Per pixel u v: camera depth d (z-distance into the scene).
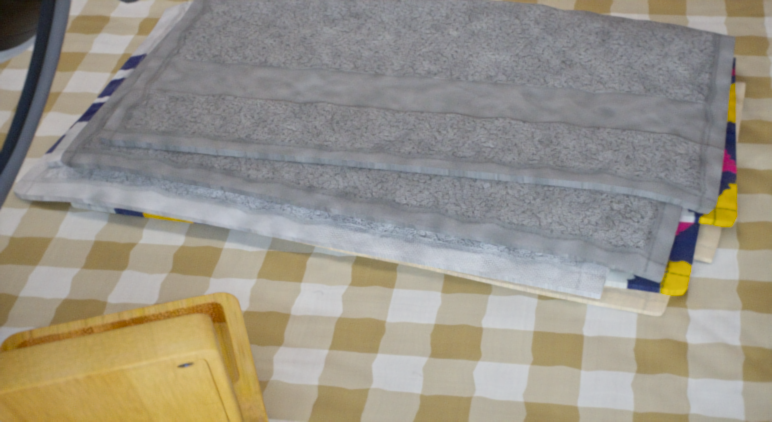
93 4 0.720
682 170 0.535
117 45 0.684
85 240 0.560
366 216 0.533
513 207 0.527
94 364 0.319
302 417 0.473
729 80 0.584
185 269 0.541
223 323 0.496
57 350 0.320
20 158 0.312
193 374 0.337
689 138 0.551
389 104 0.581
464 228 0.522
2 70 0.672
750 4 0.678
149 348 0.321
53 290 0.535
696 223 0.532
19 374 0.317
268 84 0.600
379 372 0.488
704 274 0.519
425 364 0.490
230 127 0.574
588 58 0.597
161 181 0.567
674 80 0.581
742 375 0.476
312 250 0.545
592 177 0.530
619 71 0.588
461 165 0.542
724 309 0.503
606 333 0.497
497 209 0.527
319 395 0.481
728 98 0.576
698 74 0.584
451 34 0.620
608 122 0.560
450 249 0.526
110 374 0.321
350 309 0.516
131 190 0.566
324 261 0.539
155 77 0.610
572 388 0.476
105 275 0.541
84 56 0.678
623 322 0.501
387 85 0.593
